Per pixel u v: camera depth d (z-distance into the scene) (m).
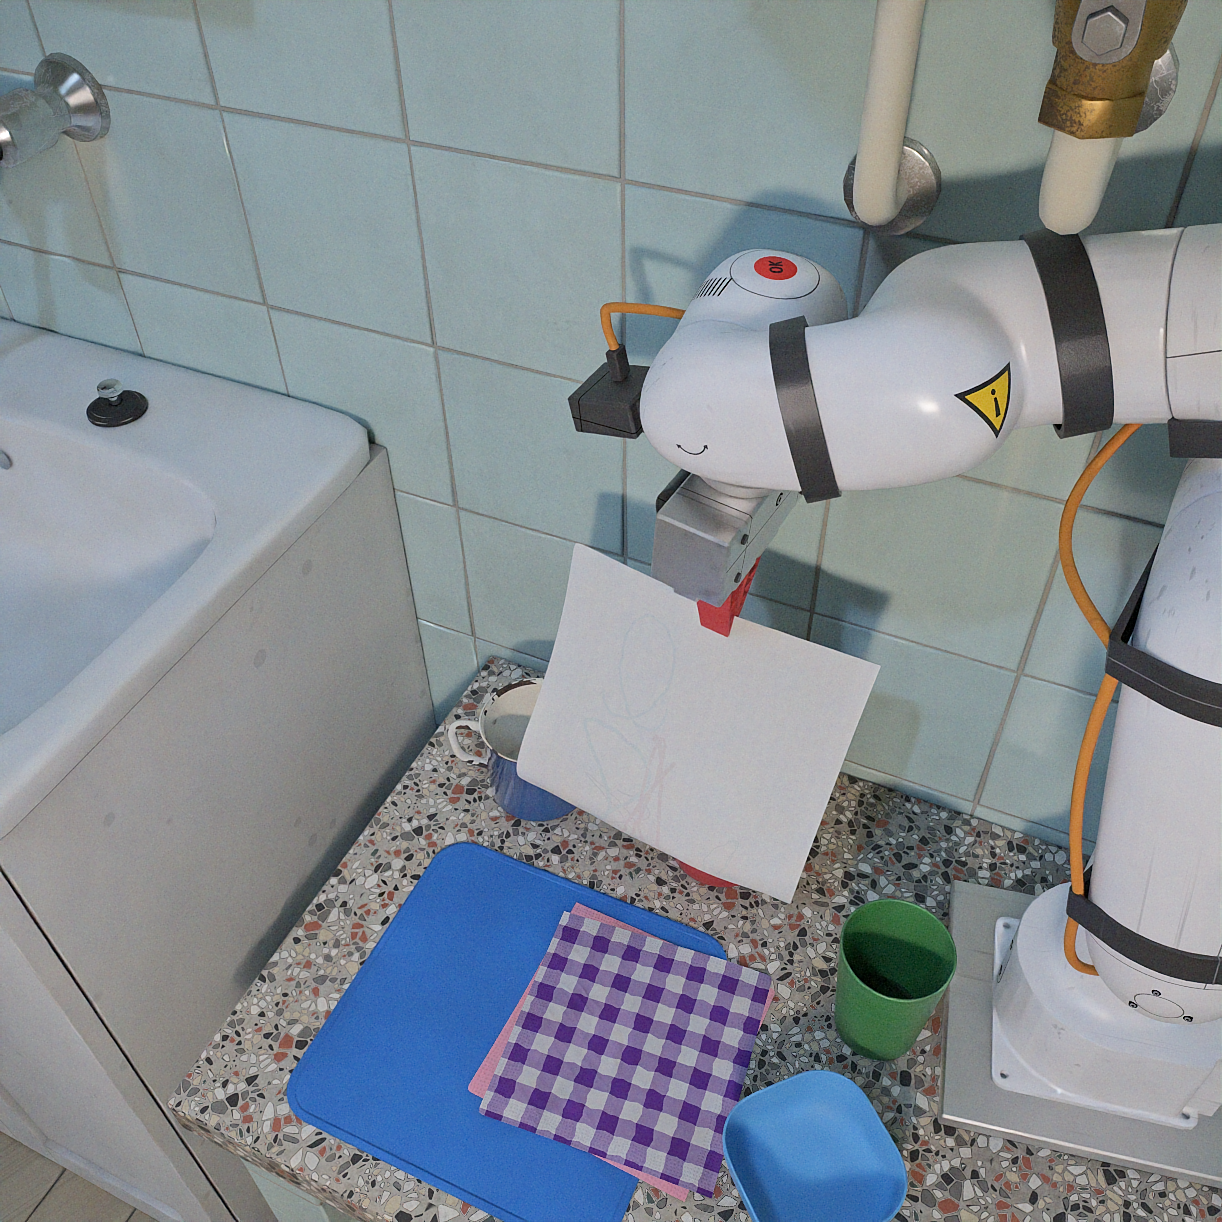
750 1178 0.744
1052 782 0.889
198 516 0.904
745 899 0.897
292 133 0.799
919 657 0.864
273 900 1.005
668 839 0.810
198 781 0.857
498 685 1.059
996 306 0.486
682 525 0.618
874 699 0.913
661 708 0.793
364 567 0.986
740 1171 0.744
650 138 0.690
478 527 0.982
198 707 0.832
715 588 0.635
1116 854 0.512
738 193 0.689
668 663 0.781
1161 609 0.449
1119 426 0.681
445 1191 0.747
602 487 0.891
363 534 0.970
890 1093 0.788
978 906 0.873
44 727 0.717
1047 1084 0.772
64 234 0.966
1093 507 0.723
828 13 0.603
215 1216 1.076
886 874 0.910
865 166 0.585
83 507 0.982
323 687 0.981
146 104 0.838
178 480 0.897
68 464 0.956
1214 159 0.570
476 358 0.863
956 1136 0.767
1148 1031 0.723
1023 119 0.596
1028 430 0.708
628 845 0.934
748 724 0.772
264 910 0.996
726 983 0.844
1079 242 0.481
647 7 0.641
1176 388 0.463
